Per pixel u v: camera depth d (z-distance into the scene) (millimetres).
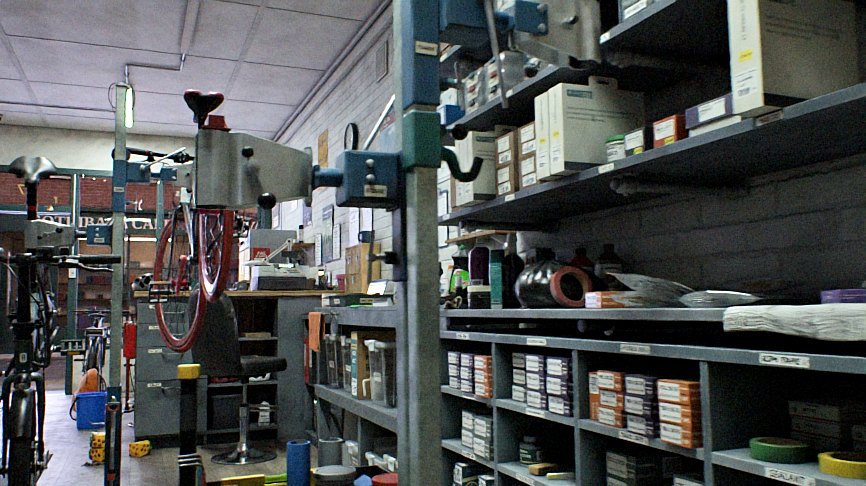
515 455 1903
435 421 1099
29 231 2839
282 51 6073
